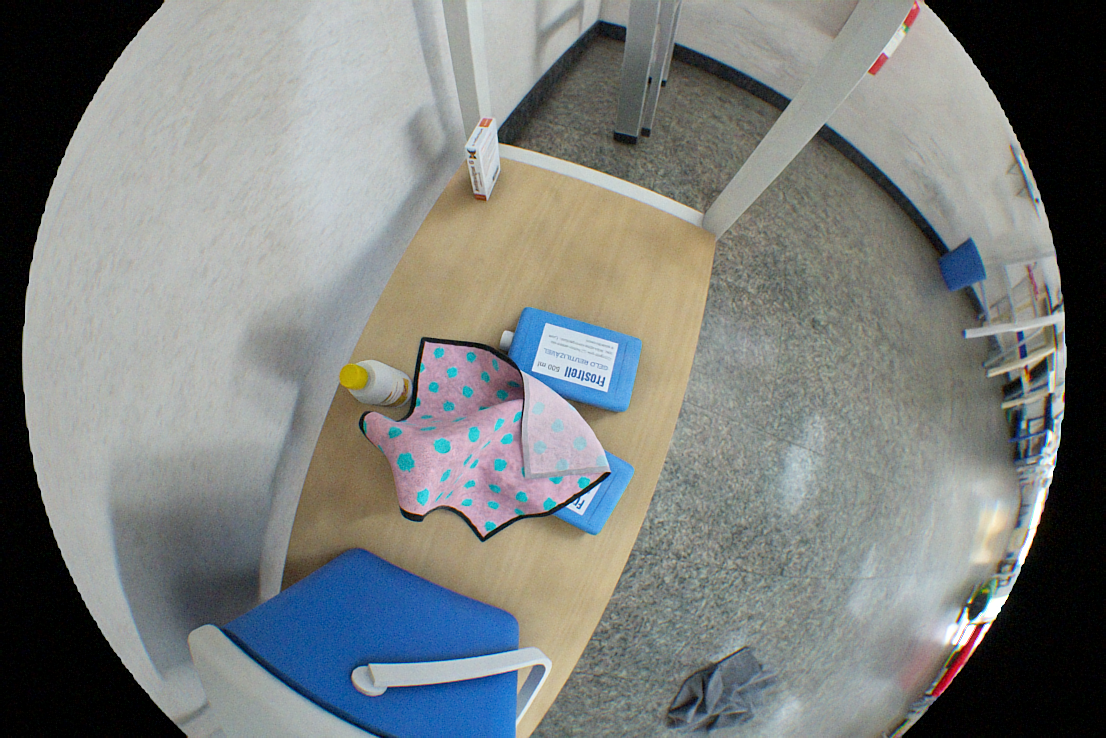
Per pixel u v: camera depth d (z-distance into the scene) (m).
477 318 0.399
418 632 0.220
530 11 0.443
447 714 0.133
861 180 0.840
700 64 0.865
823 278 0.687
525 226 0.432
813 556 0.522
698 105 0.814
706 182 0.724
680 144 0.753
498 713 0.150
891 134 0.605
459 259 0.416
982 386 0.693
